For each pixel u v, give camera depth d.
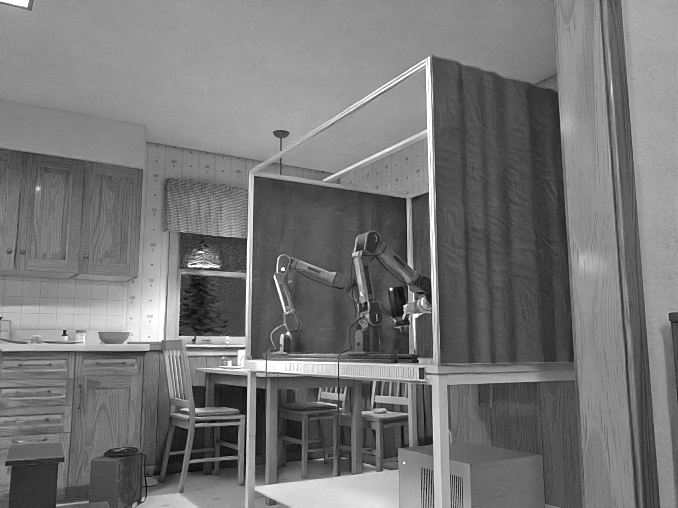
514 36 3.168
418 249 3.642
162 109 4.112
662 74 1.583
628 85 1.498
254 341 3.136
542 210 2.115
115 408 3.778
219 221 4.889
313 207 3.412
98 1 2.843
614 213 1.402
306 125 4.408
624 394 1.346
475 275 1.933
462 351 1.852
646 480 1.313
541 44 3.251
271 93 3.861
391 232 3.646
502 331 1.941
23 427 3.512
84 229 4.116
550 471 2.959
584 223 1.466
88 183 4.168
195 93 3.858
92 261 4.124
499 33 3.137
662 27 1.613
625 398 1.343
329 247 3.419
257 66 3.495
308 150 4.956
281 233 3.294
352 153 5.034
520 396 3.067
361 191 3.553
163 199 4.745
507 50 3.315
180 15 2.963
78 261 4.071
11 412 3.491
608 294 1.397
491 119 2.043
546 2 2.859
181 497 3.773
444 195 1.908
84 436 3.670
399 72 3.574
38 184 4.012
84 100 3.962
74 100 3.962
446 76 1.971
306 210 3.386
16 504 2.164
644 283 1.427
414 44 3.248
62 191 4.078
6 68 3.513
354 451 3.906
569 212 1.505
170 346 4.237
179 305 4.766
